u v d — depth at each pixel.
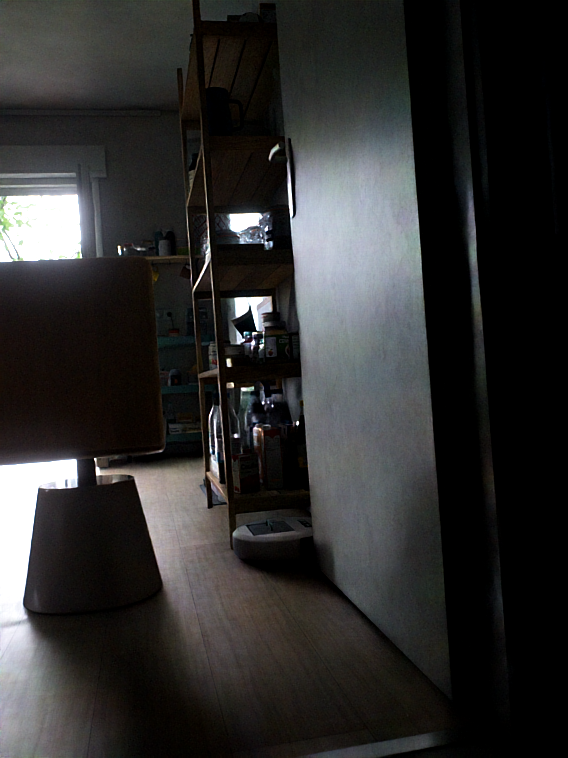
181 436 5.068
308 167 1.608
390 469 1.206
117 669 1.260
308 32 1.529
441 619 1.034
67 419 1.590
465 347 1.008
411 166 1.027
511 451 0.912
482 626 1.289
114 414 1.605
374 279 1.219
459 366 1.333
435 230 1.021
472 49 0.929
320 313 1.592
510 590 0.928
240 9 4.074
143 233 5.441
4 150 5.136
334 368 1.509
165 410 5.453
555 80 0.886
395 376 1.151
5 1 3.824
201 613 1.541
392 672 1.166
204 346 5.521
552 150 0.899
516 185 0.927
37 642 1.430
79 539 1.617
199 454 5.250
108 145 5.398
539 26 0.938
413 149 1.017
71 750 0.983
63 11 3.964
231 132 2.201
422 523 1.080
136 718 1.066
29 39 4.245
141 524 1.725
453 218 1.315
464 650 1.020
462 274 1.001
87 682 1.212
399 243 1.094
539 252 0.932
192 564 1.976
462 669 1.019
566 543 0.934
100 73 4.759
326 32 1.398
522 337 0.926
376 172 1.173
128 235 5.417
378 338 1.220
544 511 0.928
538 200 0.933
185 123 2.874
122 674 1.236
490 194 0.912
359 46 1.213
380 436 1.245
